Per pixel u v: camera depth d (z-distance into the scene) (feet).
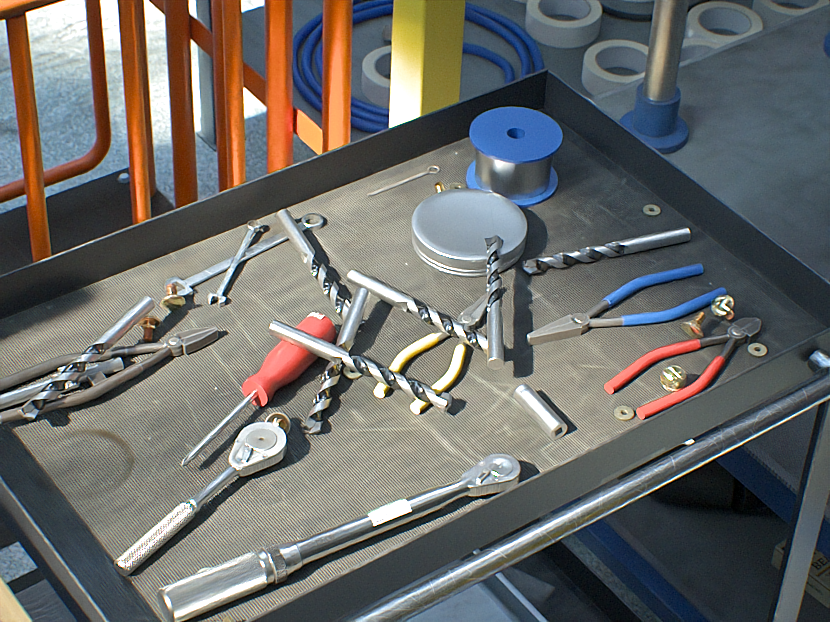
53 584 4.283
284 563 4.264
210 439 4.585
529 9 9.457
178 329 4.959
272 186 5.290
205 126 9.802
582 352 4.946
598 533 7.279
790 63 7.883
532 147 5.345
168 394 4.772
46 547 4.220
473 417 4.748
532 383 4.850
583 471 4.520
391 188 5.451
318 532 4.347
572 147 5.633
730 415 4.787
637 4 9.755
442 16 7.030
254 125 9.964
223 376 4.829
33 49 10.433
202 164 9.690
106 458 4.596
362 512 4.491
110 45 10.490
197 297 5.059
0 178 9.543
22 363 4.840
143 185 7.073
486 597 6.618
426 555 4.321
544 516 7.922
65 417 4.697
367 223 5.324
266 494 4.524
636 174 5.521
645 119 7.334
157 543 4.346
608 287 5.149
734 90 7.718
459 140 5.647
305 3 9.651
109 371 4.794
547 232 5.322
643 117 7.336
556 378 4.867
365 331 4.979
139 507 4.478
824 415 5.075
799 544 5.414
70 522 4.434
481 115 5.455
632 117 7.470
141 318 4.874
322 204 5.383
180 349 4.867
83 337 4.923
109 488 4.521
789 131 7.512
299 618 4.162
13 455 4.592
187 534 4.419
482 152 5.329
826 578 6.996
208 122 9.753
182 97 8.631
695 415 4.684
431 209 5.268
